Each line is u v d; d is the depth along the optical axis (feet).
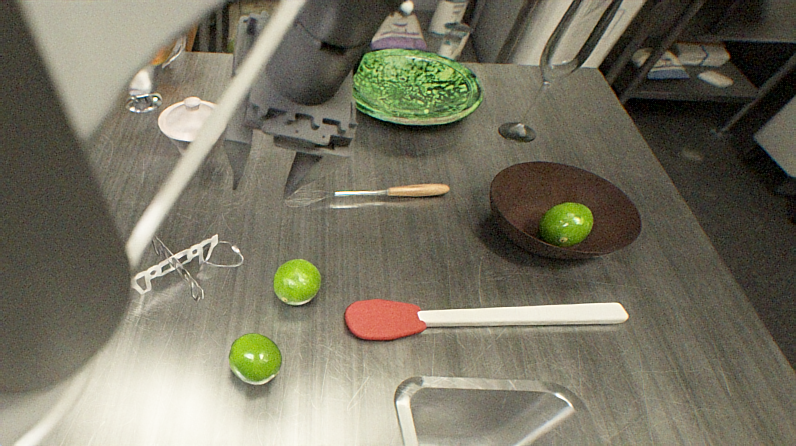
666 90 6.513
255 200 2.285
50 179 0.363
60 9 0.337
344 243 2.095
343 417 1.621
